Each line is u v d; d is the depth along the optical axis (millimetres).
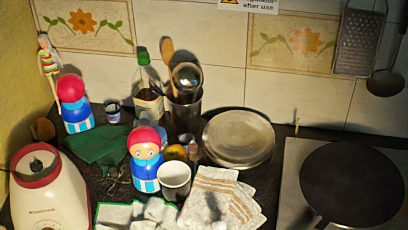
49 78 1434
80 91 1358
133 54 1392
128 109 1541
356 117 1417
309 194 1157
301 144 1325
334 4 1166
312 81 1351
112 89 1507
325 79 1337
